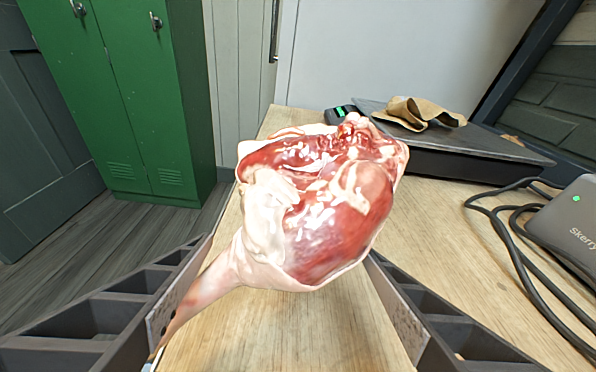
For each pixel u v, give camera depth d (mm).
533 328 176
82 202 1324
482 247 250
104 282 997
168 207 1456
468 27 549
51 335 53
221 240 203
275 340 142
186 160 1222
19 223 1001
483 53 582
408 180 363
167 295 64
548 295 206
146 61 924
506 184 375
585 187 230
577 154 450
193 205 1460
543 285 216
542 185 433
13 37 905
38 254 1059
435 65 602
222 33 1176
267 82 1320
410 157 348
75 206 1279
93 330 62
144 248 1173
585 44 462
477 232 272
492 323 174
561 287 217
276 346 139
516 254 213
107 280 1006
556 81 503
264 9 1110
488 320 176
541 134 517
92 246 1137
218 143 1581
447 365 54
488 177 367
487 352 64
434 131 388
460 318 68
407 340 68
